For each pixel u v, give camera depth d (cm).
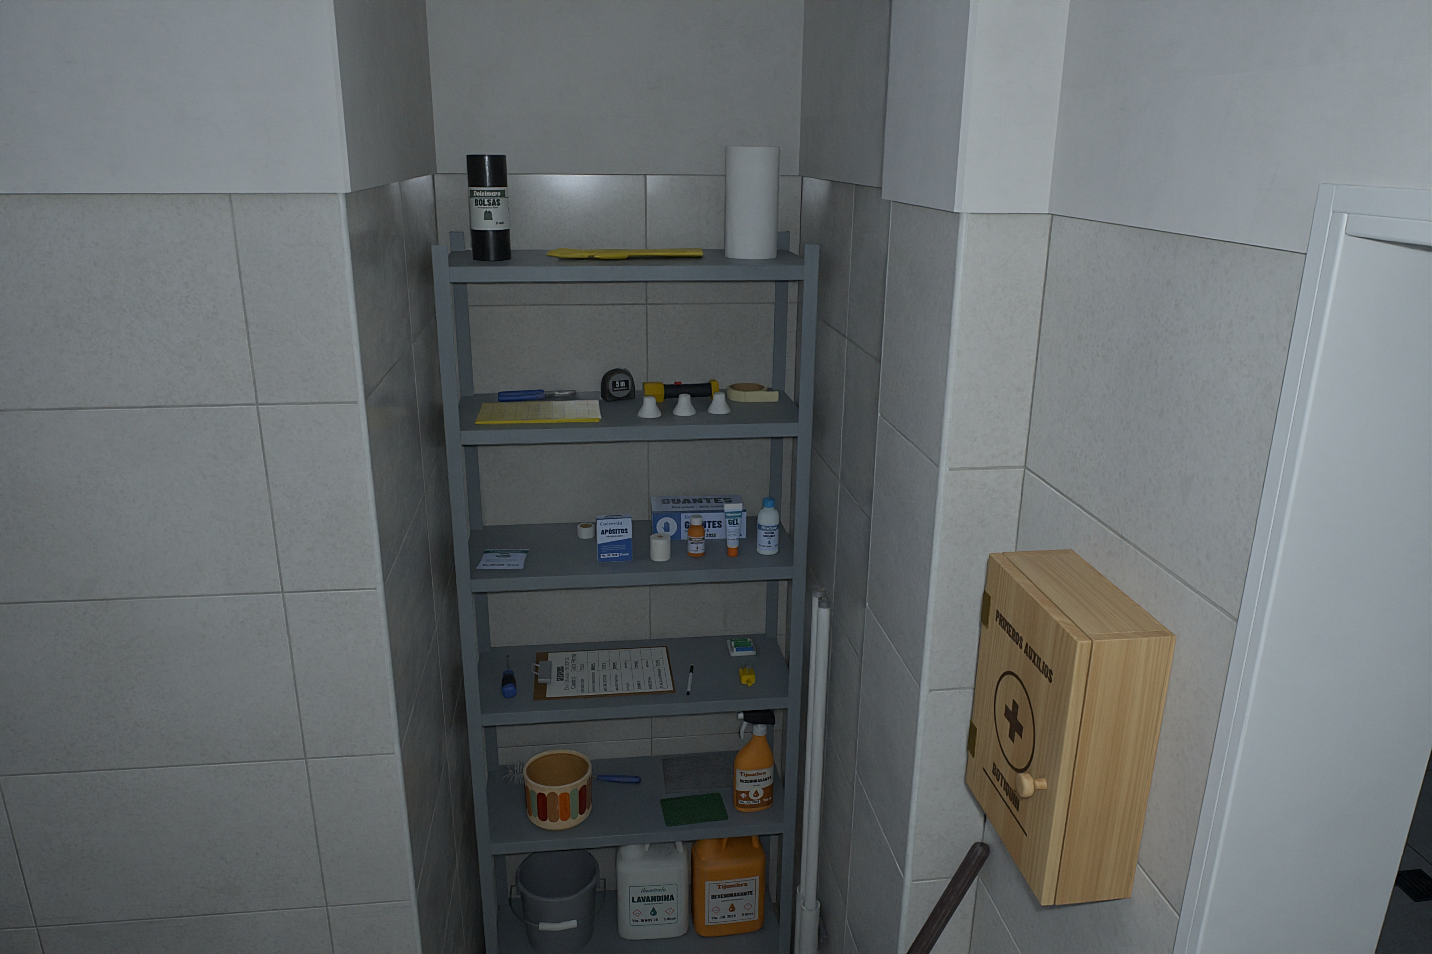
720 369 238.6
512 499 242.0
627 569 218.2
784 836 242.8
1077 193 100.1
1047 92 102.7
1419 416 69.7
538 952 257.7
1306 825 80.1
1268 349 74.3
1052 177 105.2
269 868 163.6
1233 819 78.9
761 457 246.8
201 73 125.7
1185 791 86.6
